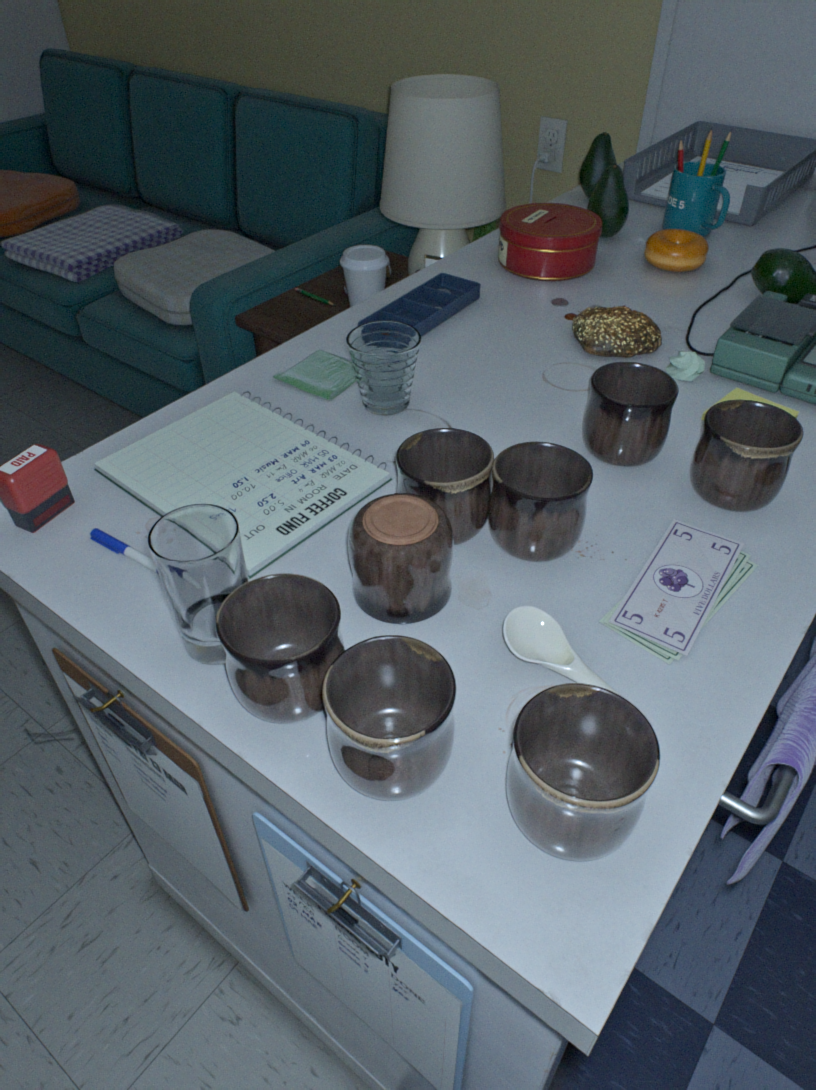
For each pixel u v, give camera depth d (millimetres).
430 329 1024
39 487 711
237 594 553
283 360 971
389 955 584
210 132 2114
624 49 1608
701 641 623
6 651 1637
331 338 1015
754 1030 1104
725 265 1186
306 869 631
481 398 901
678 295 1107
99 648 623
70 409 2349
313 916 708
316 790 526
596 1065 1073
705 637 626
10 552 707
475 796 522
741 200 1384
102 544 709
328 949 740
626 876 480
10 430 2265
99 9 2503
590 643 622
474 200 1353
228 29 2222
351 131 1860
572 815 441
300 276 1686
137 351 1817
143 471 783
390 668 538
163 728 713
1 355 2605
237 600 554
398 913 578
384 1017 747
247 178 2083
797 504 752
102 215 2217
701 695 583
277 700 532
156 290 1780
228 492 757
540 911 465
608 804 428
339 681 509
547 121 1785
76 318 1967
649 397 807
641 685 590
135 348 1815
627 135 1697
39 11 2578
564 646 595
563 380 931
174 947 1192
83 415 2324
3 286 2076
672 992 1141
